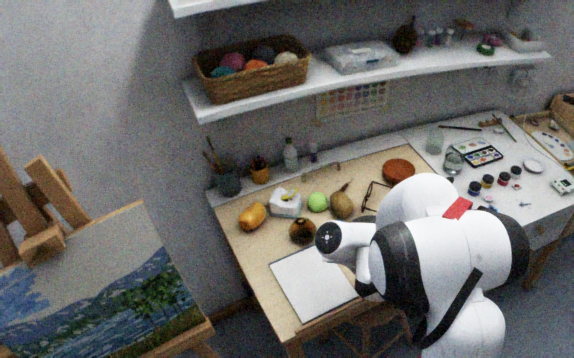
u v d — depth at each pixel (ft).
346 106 4.269
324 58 3.359
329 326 3.730
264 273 3.516
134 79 2.360
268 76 2.749
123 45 2.082
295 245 3.770
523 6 4.599
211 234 4.298
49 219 1.781
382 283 1.485
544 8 4.836
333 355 5.857
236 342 5.452
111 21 1.870
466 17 4.248
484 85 5.508
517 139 5.803
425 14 3.875
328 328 3.745
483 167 5.211
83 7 1.627
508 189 5.124
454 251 1.513
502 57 4.347
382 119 4.827
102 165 2.659
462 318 1.569
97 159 2.581
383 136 4.975
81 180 2.578
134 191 3.115
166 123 2.889
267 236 3.720
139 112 2.607
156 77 2.499
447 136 5.349
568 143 6.515
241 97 2.733
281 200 3.803
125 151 2.756
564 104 6.663
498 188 5.075
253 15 2.700
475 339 1.562
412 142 5.070
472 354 1.591
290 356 3.612
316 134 4.314
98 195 2.819
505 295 7.397
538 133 6.395
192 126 3.119
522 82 5.651
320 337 5.930
